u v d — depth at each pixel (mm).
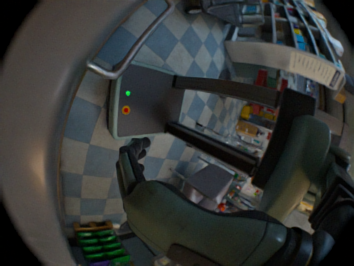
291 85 2796
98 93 673
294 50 764
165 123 882
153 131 826
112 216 1067
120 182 87
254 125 3176
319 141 128
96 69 84
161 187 59
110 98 612
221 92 571
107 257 582
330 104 1512
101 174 865
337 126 163
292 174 178
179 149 1573
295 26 707
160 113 817
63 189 587
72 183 656
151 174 1342
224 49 1561
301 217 1371
